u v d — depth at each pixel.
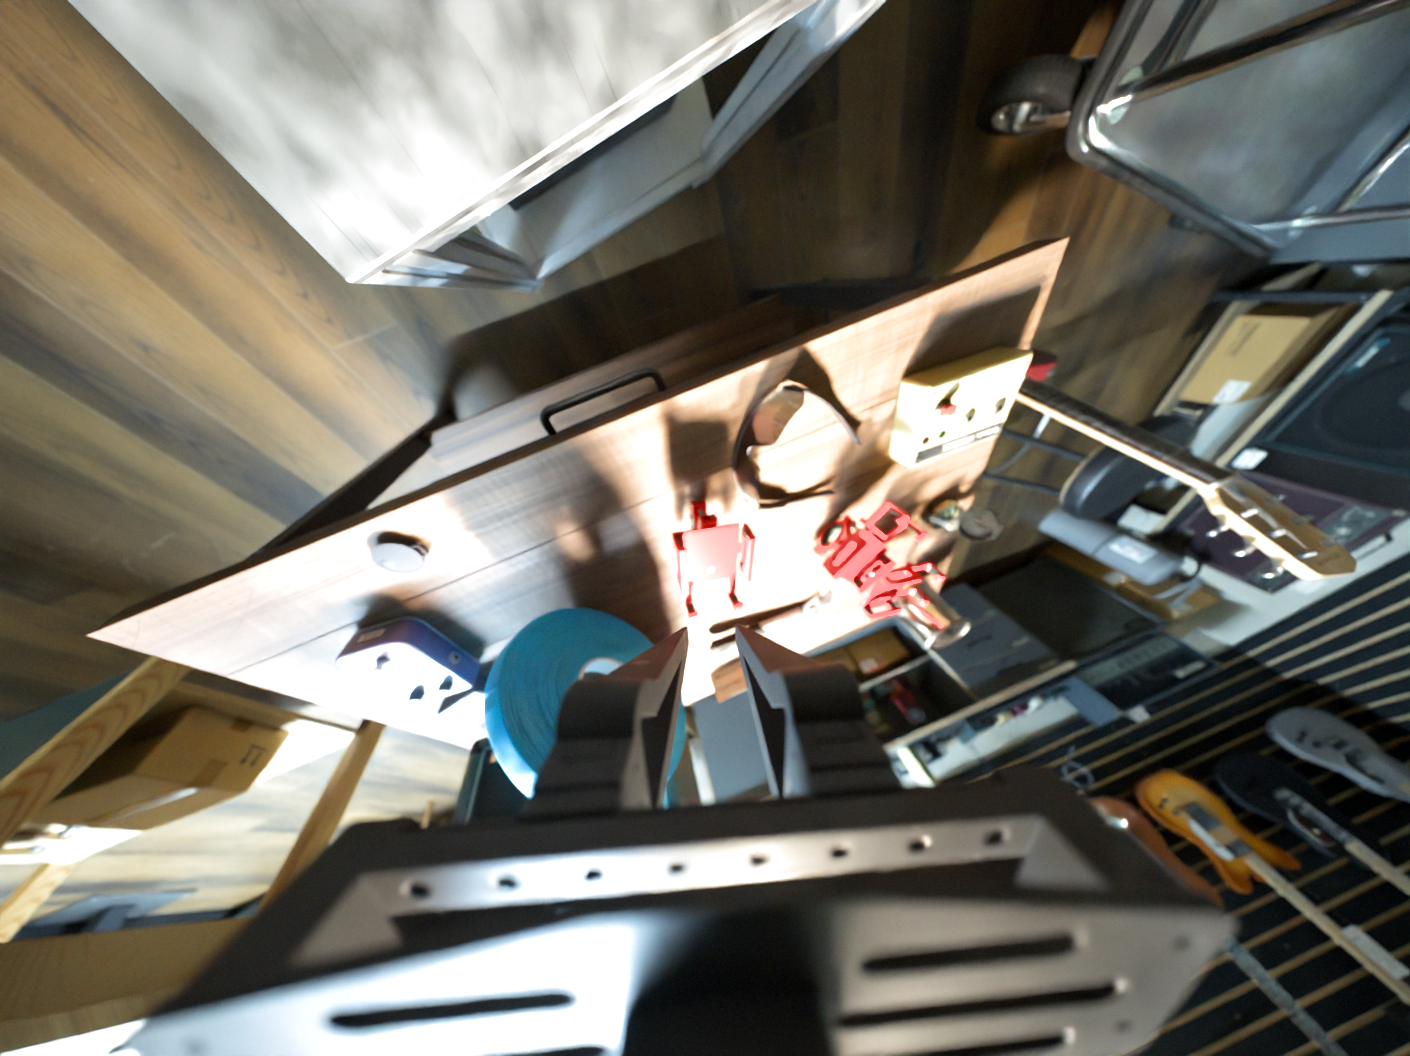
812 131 0.713
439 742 1.747
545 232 0.595
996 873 0.069
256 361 0.686
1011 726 2.099
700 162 0.604
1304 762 1.664
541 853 0.055
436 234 0.196
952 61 0.708
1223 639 2.096
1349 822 1.438
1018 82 0.660
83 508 0.751
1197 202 0.789
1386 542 1.331
